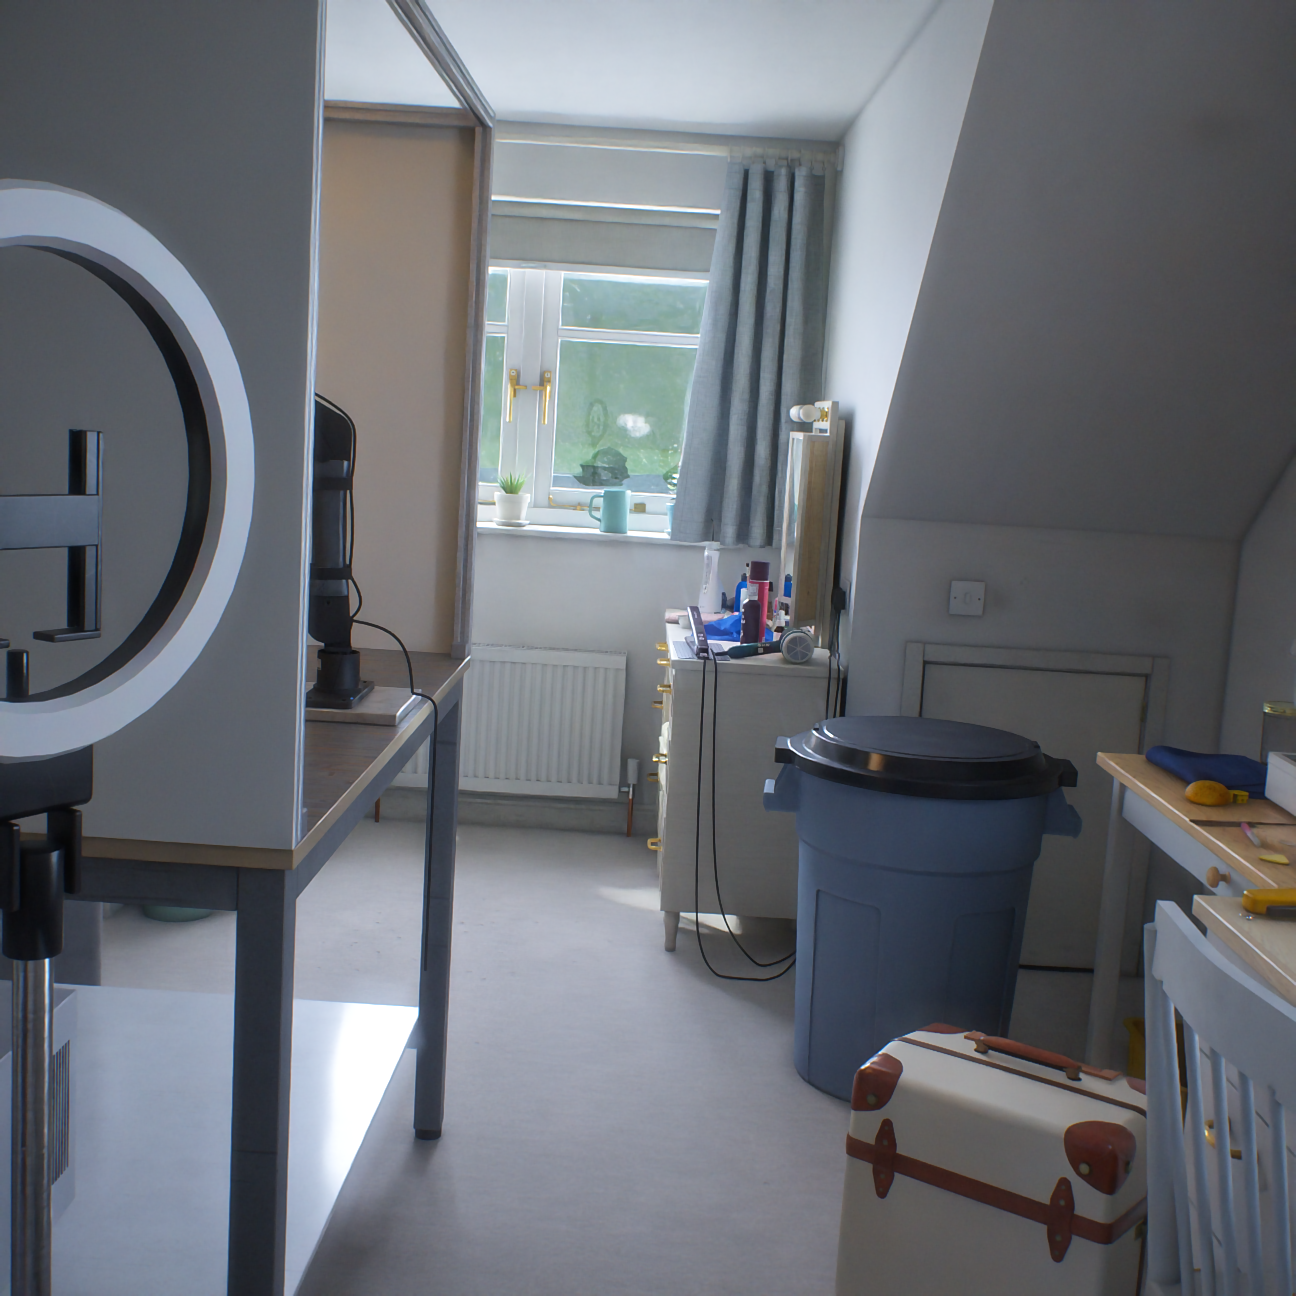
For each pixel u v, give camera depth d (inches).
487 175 108.92
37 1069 30.52
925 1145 80.08
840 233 188.55
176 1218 86.10
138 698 31.31
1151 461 148.05
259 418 60.52
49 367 60.43
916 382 140.34
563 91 175.22
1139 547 157.74
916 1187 80.57
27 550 61.43
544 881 183.98
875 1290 82.44
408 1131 118.88
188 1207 87.33
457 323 111.53
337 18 147.87
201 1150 93.96
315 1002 117.95
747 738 158.73
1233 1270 61.34
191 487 32.91
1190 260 126.85
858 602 158.42
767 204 193.86
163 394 60.47
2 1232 77.77
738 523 195.50
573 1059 133.96
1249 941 80.34
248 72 58.74
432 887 114.90
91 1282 79.48
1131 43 110.22
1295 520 145.18
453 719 113.13
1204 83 112.72
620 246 200.16
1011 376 139.15
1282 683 145.89
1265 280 128.31
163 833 62.90
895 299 143.28
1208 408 141.53
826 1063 129.87
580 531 201.54
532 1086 128.12
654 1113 124.54
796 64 155.11
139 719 62.27
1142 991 159.30
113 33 58.66
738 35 144.90
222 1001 117.04
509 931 165.67
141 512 61.13
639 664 205.03
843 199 187.58
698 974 156.32
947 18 125.33
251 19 58.48
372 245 110.91
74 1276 79.92
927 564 157.90
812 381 196.05
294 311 59.93
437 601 114.32
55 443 60.83
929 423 144.90
